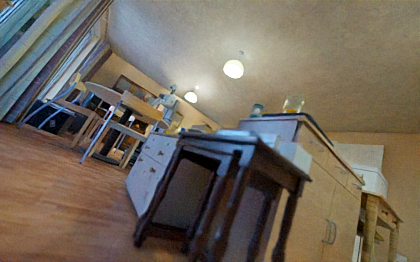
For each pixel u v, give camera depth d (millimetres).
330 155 928
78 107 1920
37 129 2059
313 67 2330
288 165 495
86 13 1902
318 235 840
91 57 3582
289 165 496
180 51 3273
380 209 1294
